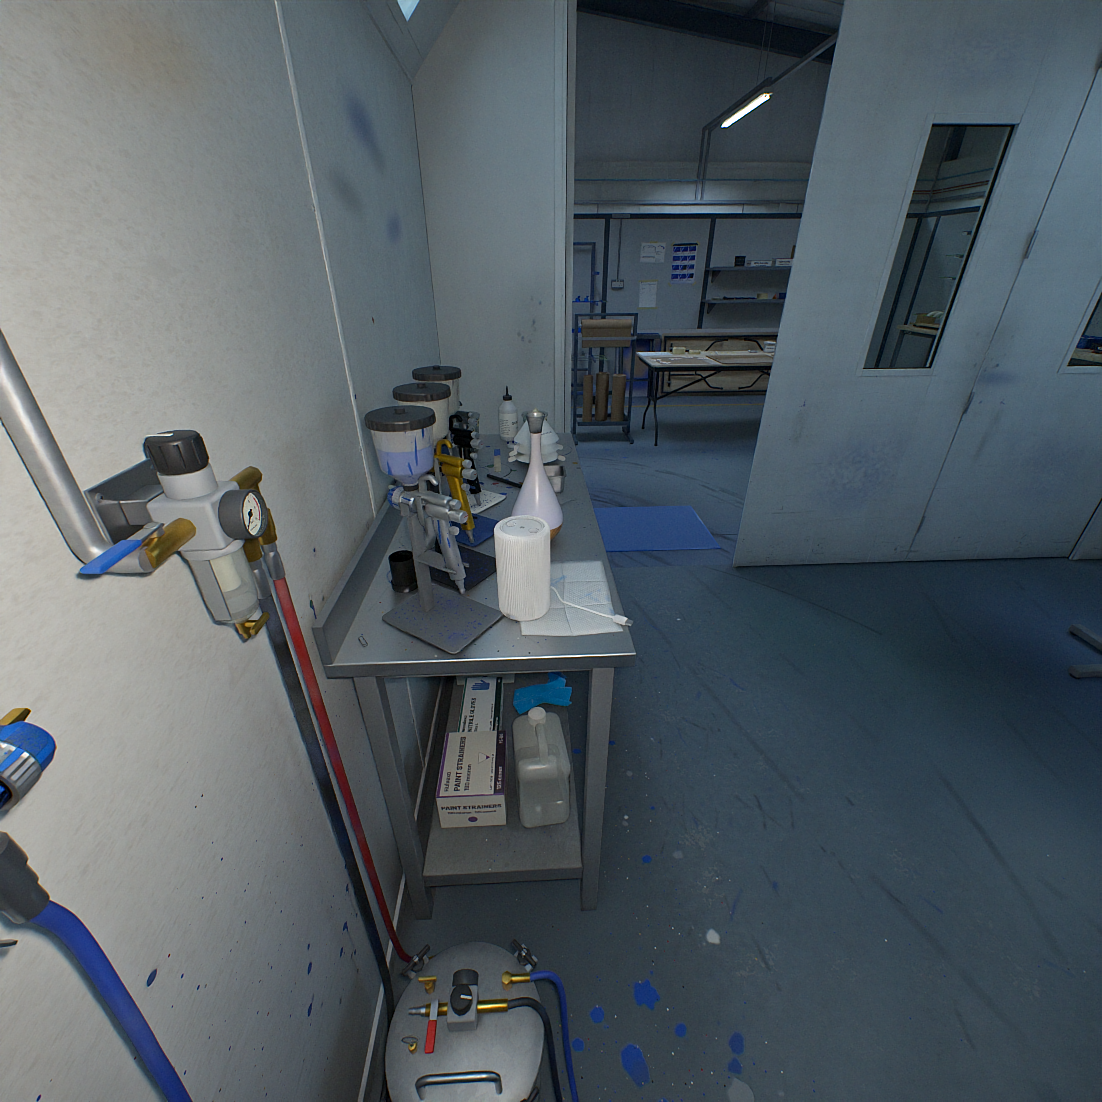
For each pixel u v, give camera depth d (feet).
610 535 10.410
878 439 8.203
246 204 2.235
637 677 6.837
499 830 4.316
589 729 3.280
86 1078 1.335
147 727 1.580
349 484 3.424
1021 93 6.129
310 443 2.826
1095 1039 3.624
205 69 1.968
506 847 4.189
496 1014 2.903
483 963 3.123
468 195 6.316
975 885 4.527
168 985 1.638
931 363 7.703
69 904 1.301
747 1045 3.605
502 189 6.303
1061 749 5.790
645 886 4.533
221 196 2.050
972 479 8.638
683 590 8.664
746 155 28.126
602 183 28.105
